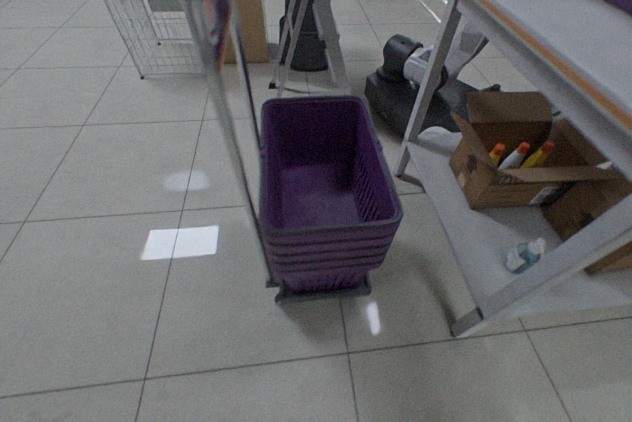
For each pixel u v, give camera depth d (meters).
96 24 2.211
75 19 2.251
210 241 1.110
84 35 2.095
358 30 2.314
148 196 1.230
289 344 0.900
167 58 1.938
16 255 1.047
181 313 0.945
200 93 1.705
